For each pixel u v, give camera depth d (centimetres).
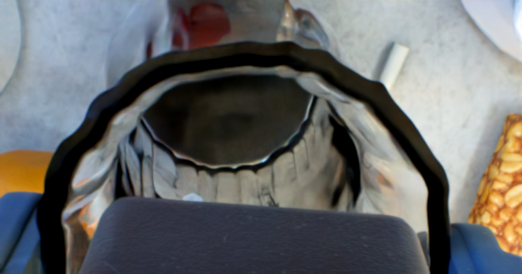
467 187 35.4
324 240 7.9
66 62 32.0
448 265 14.3
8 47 31.7
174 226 7.9
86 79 32.3
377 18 32.6
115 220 7.9
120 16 31.7
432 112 34.2
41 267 13.5
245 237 7.8
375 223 8.3
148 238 7.6
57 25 31.6
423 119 34.2
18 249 13.0
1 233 13.2
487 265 13.8
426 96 33.9
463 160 35.0
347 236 8.0
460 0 32.7
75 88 32.4
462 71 33.7
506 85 34.1
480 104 34.2
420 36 33.0
